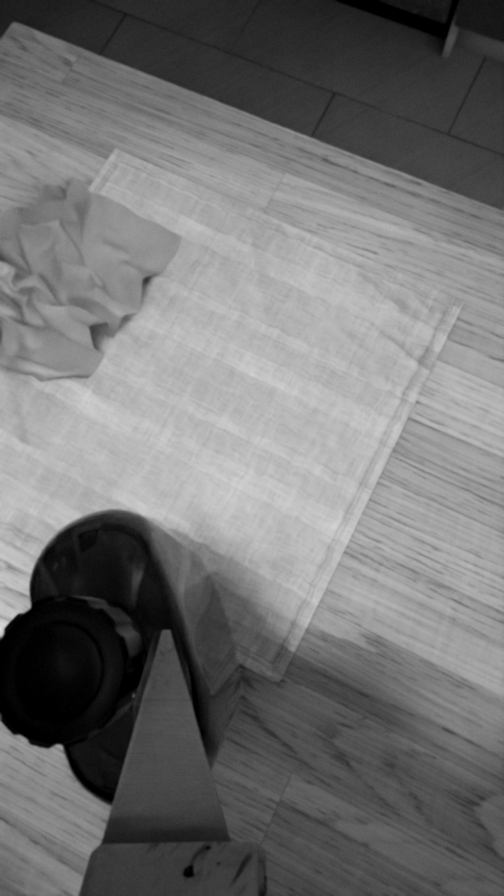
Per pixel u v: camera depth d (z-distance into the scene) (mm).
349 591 343
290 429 367
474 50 1539
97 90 432
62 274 384
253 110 1521
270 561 348
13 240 383
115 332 378
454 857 310
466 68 1534
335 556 347
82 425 371
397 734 325
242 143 418
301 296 388
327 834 314
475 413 367
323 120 1508
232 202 406
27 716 130
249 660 335
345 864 311
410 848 312
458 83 1524
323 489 357
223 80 1546
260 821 316
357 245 397
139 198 409
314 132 1503
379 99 1519
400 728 325
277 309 386
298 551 349
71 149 421
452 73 1532
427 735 324
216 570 347
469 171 1461
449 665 332
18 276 390
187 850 88
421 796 317
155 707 125
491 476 357
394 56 1549
